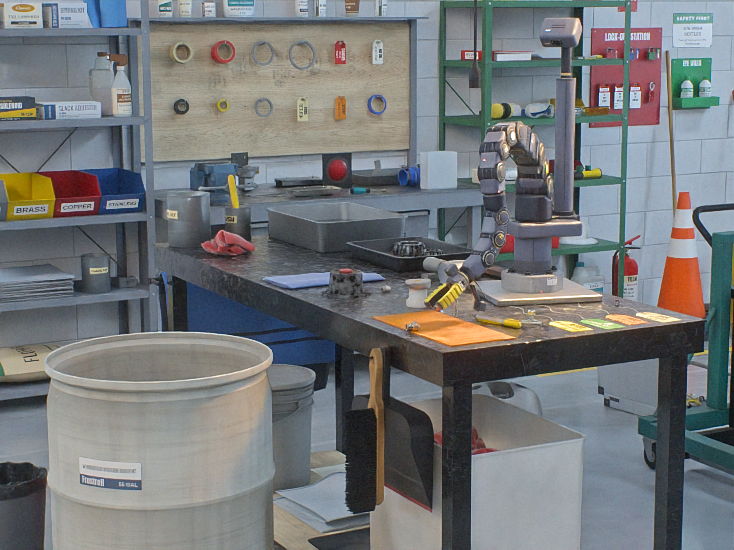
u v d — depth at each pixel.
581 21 8.307
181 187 7.382
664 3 8.609
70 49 7.018
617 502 5.407
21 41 6.904
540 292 3.936
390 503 3.846
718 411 5.930
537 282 3.930
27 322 7.117
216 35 7.307
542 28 3.914
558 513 3.653
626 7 7.901
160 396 3.543
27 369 6.721
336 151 7.711
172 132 7.275
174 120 7.270
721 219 9.055
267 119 7.501
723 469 5.626
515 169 7.852
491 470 3.538
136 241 7.314
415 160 7.930
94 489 3.597
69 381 3.586
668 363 3.676
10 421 6.538
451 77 8.015
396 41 7.780
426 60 7.927
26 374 6.718
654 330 3.603
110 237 7.248
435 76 7.967
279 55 7.480
